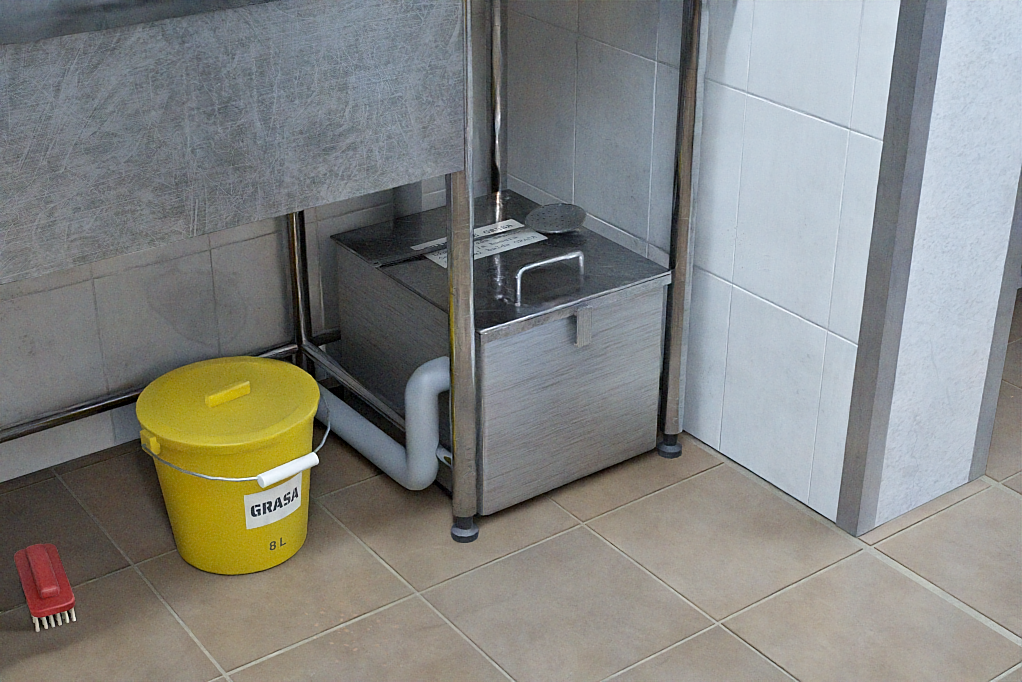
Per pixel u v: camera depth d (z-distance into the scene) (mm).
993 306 2194
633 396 2311
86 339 2331
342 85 1738
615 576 2118
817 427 2212
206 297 2433
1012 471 2372
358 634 2000
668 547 2182
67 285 2278
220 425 2029
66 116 1551
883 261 2011
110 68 1560
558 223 2399
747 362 2303
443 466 2270
